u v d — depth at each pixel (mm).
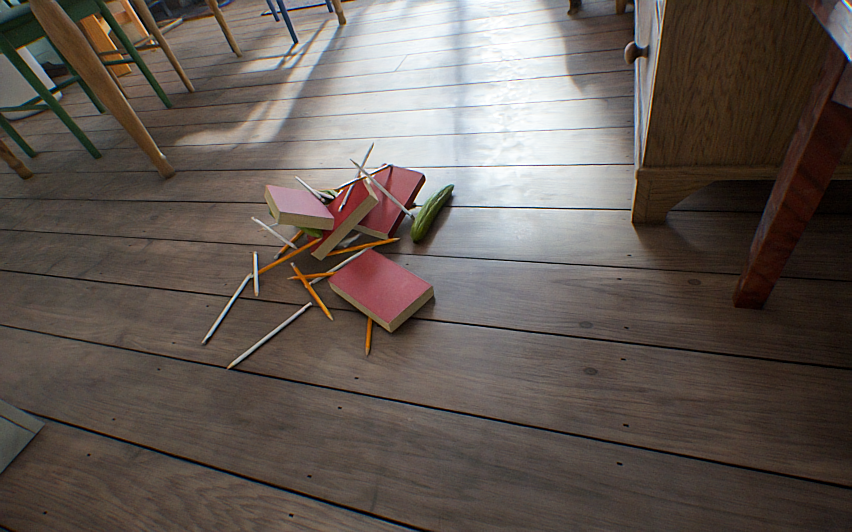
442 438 609
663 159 721
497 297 765
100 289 1041
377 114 1394
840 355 573
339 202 950
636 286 718
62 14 1079
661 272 727
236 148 1442
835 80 409
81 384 833
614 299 710
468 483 561
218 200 1222
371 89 1549
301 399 704
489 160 1072
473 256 850
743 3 546
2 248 1299
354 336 772
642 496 510
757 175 685
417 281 795
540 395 623
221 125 1615
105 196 1399
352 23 2209
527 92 1280
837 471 487
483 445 590
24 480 709
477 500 545
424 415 639
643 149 742
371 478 592
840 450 500
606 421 578
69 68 1891
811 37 551
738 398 563
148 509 629
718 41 582
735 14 557
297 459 633
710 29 576
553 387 627
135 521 621
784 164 507
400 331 758
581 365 642
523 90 1295
